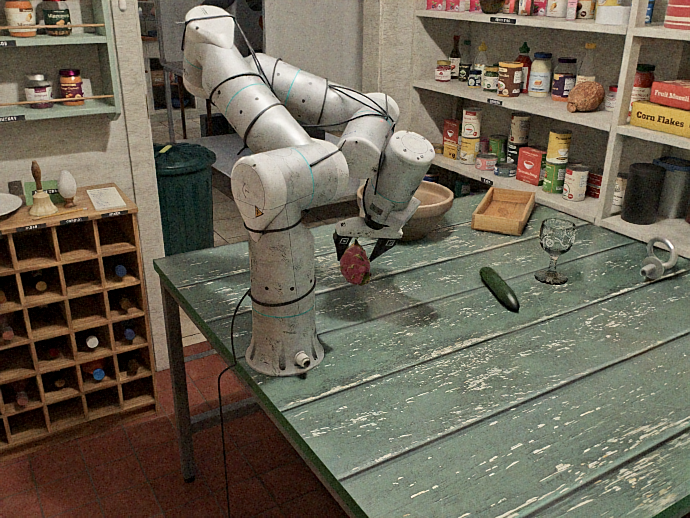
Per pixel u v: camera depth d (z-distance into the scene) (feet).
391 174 4.395
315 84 4.589
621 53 7.376
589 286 5.434
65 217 6.416
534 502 3.197
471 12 8.297
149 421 7.670
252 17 17.344
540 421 3.780
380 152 4.359
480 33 9.182
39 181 6.415
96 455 7.121
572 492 3.262
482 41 9.179
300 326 4.140
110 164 7.432
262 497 6.576
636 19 6.102
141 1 21.726
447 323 4.832
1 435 7.057
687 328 4.800
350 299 5.172
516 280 5.527
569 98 7.086
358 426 3.721
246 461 7.067
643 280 5.553
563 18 7.317
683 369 4.297
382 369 4.260
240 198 3.854
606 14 6.438
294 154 3.852
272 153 3.807
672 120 6.099
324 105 4.577
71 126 7.078
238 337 4.615
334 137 17.802
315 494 6.622
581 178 7.298
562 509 3.157
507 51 8.821
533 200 7.115
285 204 3.774
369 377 4.174
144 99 7.376
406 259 5.910
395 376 4.187
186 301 5.151
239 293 5.248
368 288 5.356
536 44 8.378
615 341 4.618
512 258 5.956
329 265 5.771
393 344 4.549
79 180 7.314
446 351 4.472
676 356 4.444
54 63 6.783
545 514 3.127
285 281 3.977
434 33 9.134
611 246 6.246
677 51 6.666
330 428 3.702
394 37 8.756
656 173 6.506
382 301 5.146
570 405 3.924
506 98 7.858
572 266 5.806
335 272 5.637
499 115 9.183
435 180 9.586
